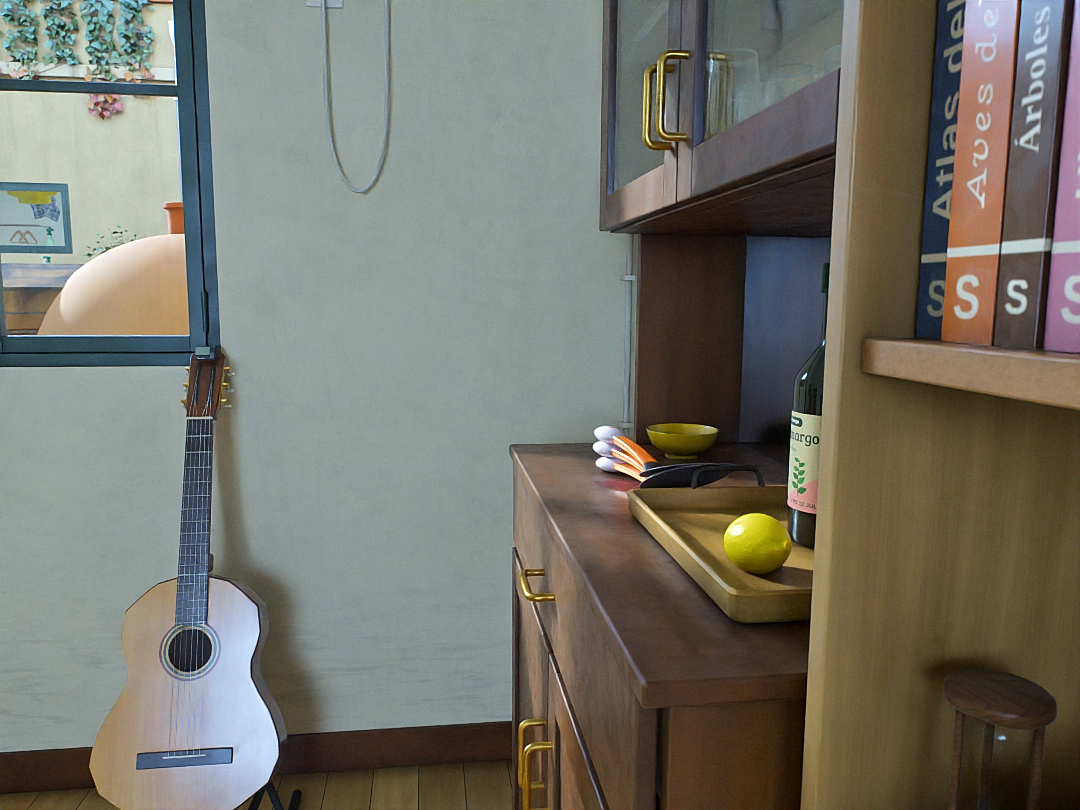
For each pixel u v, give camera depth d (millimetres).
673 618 678
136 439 1864
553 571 990
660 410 1466
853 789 518
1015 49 379
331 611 1977
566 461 1318
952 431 493
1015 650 520
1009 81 382
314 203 1844
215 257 1837
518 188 1899
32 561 1870
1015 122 379
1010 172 383
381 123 1840
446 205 1883
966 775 528
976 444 496
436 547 1990
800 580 752
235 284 1846
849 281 472
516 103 1872
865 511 493
